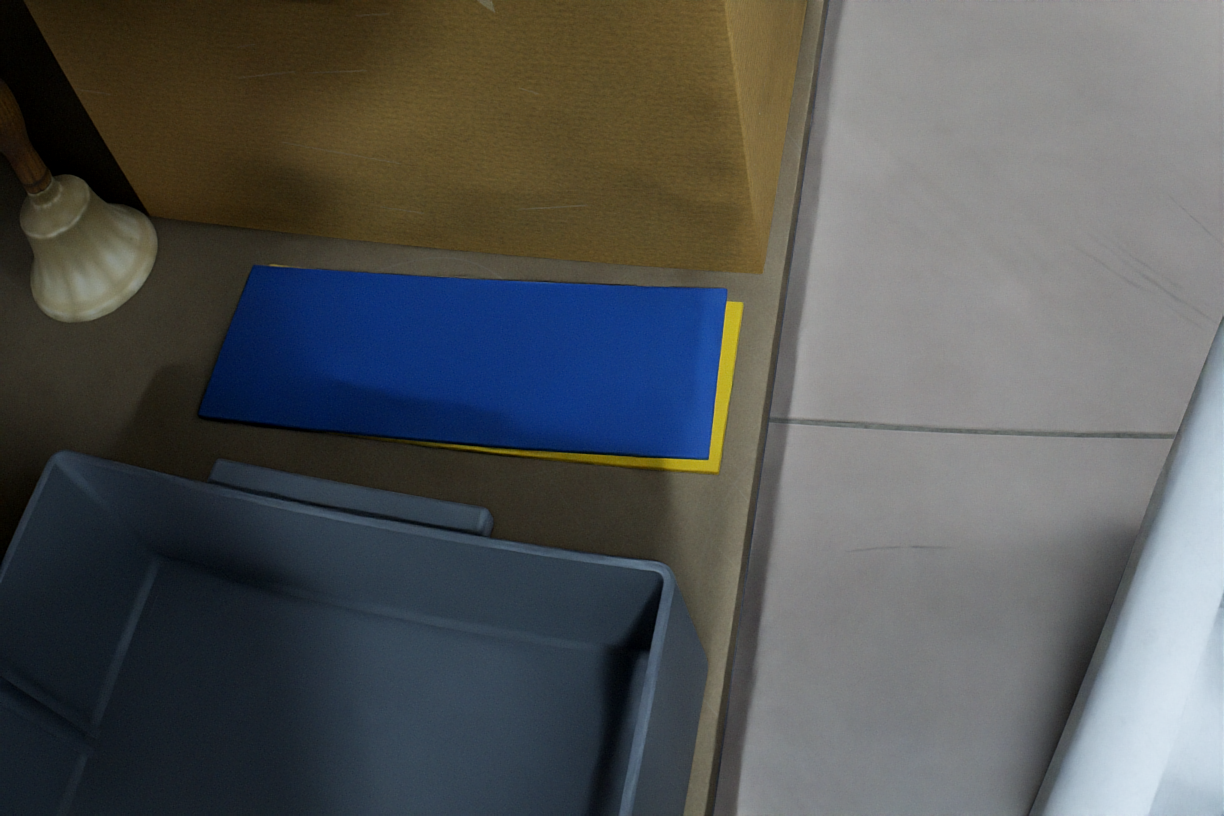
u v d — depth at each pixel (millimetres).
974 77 1005
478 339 597
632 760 364
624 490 543
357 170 607
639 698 467
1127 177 924
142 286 625
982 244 884
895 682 655
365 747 446
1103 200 909
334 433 561
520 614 471
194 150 613
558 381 579
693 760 450
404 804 429
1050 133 959
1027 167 935
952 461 760
